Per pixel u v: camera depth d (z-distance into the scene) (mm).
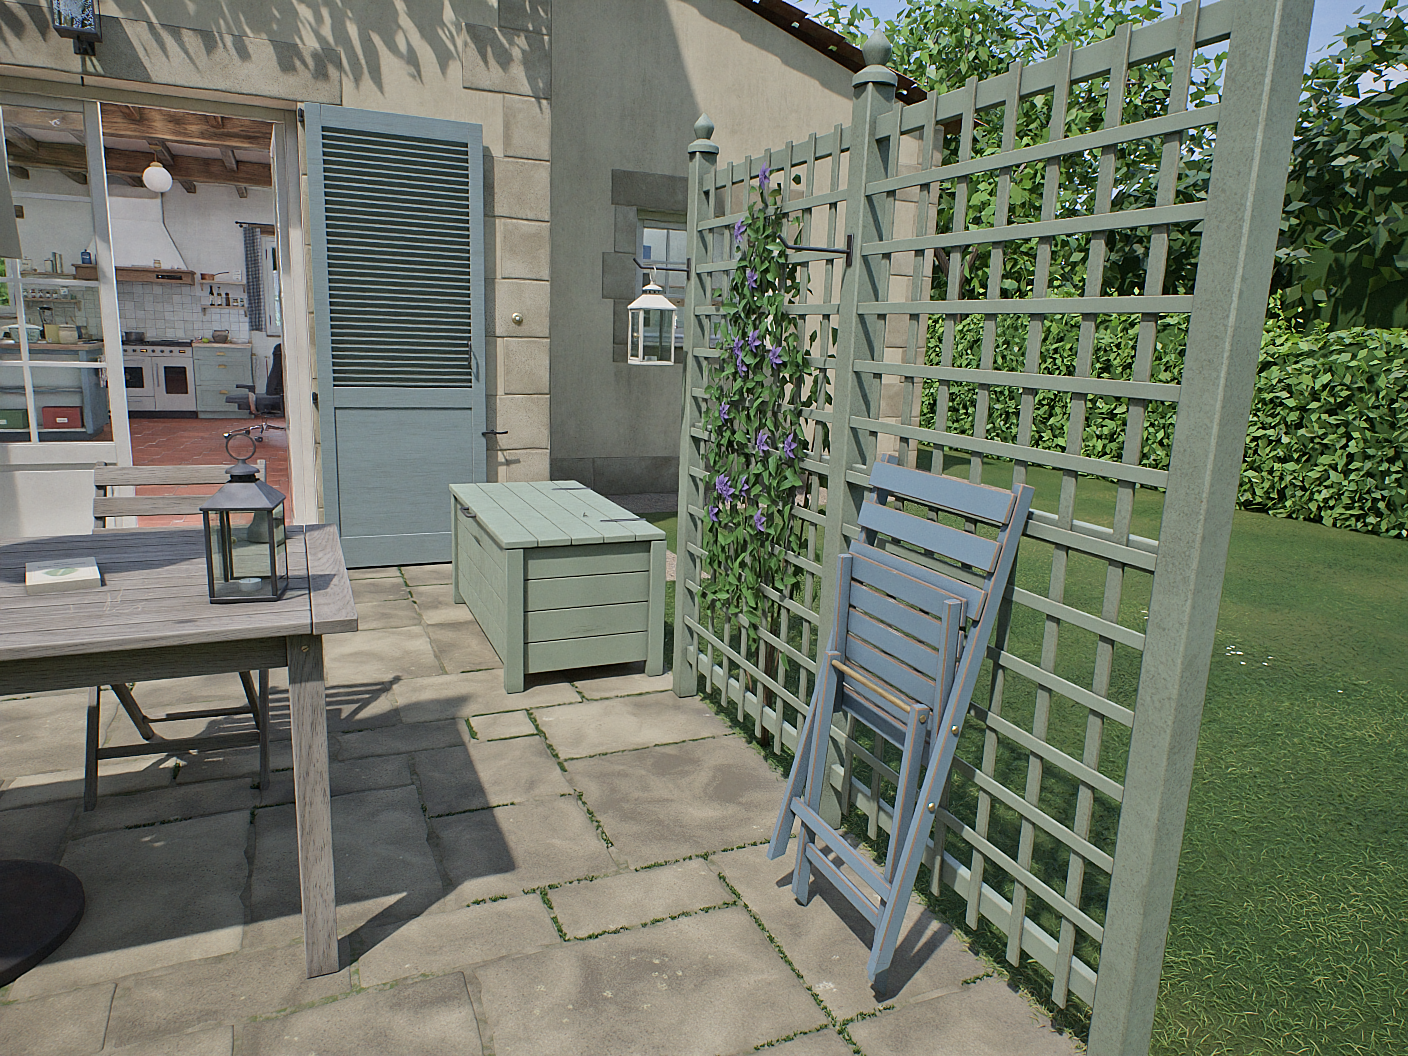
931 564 1929
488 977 1831
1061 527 1604
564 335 6779
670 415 7247
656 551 3356
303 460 4796
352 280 4487
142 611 1649
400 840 2301
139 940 1899
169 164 9121
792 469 2422
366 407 4625
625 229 6798
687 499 3114
